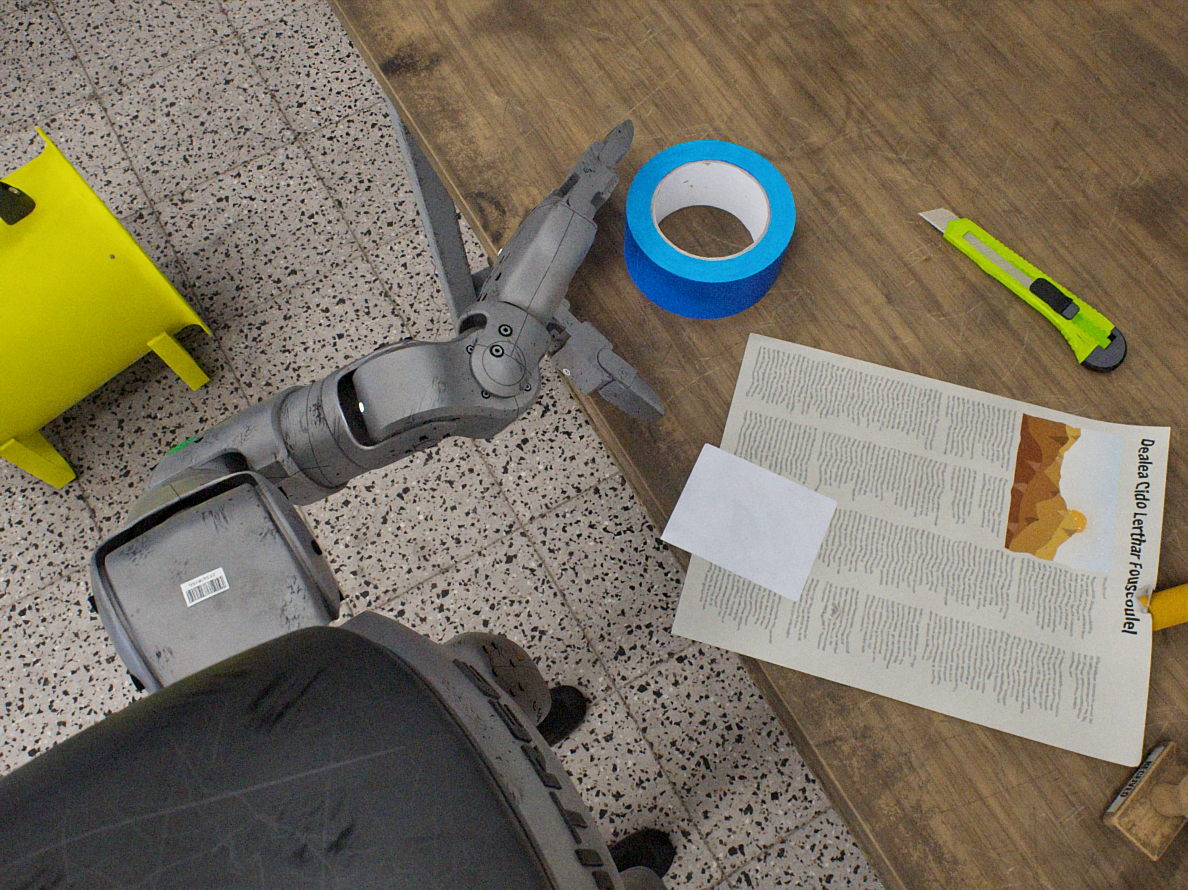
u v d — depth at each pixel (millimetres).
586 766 1365
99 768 137
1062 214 675
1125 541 576
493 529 1497
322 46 1866
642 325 643
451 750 149
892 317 645
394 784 141
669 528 590
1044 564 578
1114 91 716
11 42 1874
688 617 570
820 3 750
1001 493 596
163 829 128
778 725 1385
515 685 760
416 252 1689
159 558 342
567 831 347
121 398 1585
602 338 571
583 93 717
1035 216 674
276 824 131
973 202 679
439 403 481
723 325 643
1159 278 655
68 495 1522
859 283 655
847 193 682
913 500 594
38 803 134
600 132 704
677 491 599
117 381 1597
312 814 133
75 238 1266
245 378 1598
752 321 644
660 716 1390
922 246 666
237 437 504
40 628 1442
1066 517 590
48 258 1256
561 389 1587
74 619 1447
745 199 649
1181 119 706
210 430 524
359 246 1694
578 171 569
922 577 576
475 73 725
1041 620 566
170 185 1745
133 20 1894
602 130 704
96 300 1294
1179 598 547
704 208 678
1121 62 726
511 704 399
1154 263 660
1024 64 726
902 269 659
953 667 556
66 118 1803
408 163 1092
